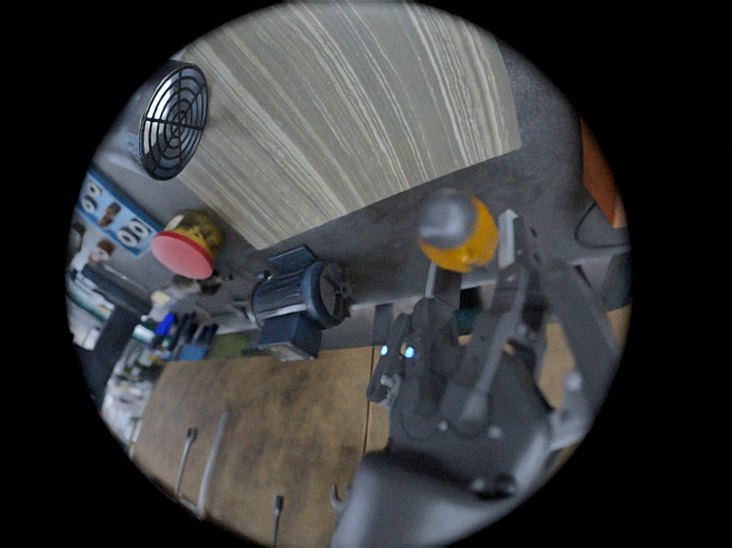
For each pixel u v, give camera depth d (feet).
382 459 0.271
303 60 0.754
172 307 2.569
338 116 0.897
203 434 2.137
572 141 0.806
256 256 1.654
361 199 1.185
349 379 1.715
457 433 0.284
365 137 0.949
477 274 1.505
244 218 1.383
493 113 0.802
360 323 8.328
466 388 0.277
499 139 0.870
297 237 1.458
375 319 1.939
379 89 0.804
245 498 1.539
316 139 0.980
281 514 1.358
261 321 1.483
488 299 6.306
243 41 0.707
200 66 0.774
